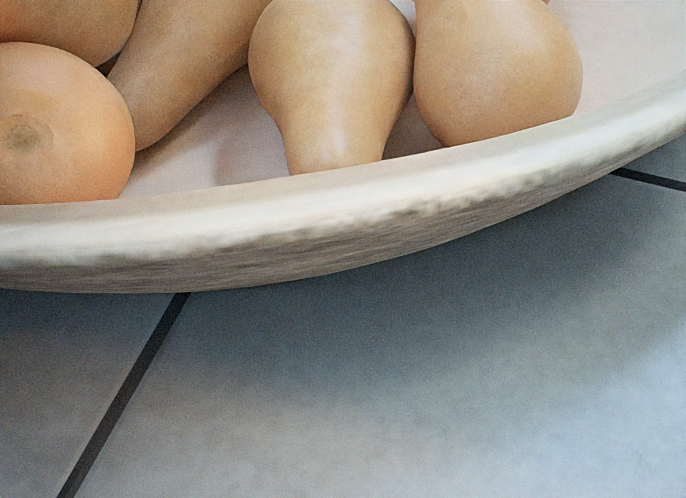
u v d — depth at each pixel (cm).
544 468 43.8
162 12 49.5
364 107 44.9
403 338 47.3
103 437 43.9
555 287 49.3
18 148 38.9
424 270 49.6
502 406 45.5
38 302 47.7
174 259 37.1
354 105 44.7
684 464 44.2
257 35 48.3
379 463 43.7
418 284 49.1
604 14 55.0
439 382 46.0
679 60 49.9
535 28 45.9
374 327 47.6
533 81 45.4
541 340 47.5
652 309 48.8
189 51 49.5
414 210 38.2
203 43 49.6
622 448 44.5
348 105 44.5
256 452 43.7
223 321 47.5
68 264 36.3
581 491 43.3
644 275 49.9
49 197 39.3
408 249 44.0
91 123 39.6
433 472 43.5
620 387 46.2
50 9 41.7
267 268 40.9
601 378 46.5
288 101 45.6
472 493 43.0
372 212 37.6
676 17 52.3
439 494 42.9
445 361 46.7
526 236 51.0
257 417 44.7
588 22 55.2
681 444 44.7
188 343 46.7
